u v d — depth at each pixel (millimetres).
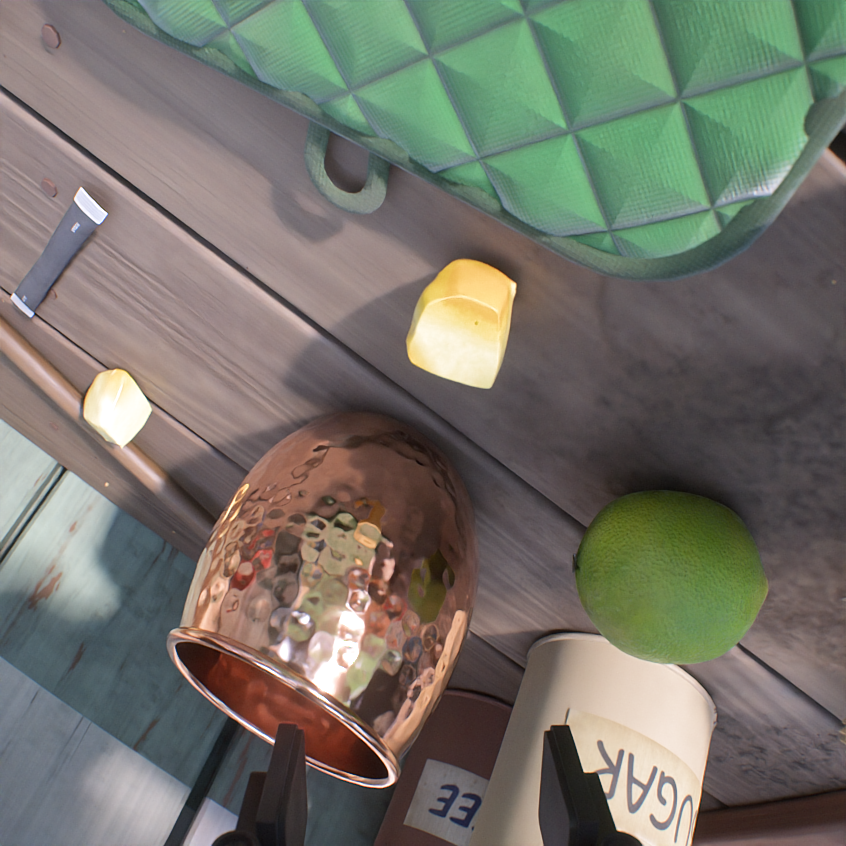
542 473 256
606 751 282
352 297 236
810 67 124
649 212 157
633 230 162
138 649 447
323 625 211
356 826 460
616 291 191
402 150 176
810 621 250
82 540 457
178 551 480
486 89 154
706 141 141
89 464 437
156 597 463
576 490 255
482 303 185
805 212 154
